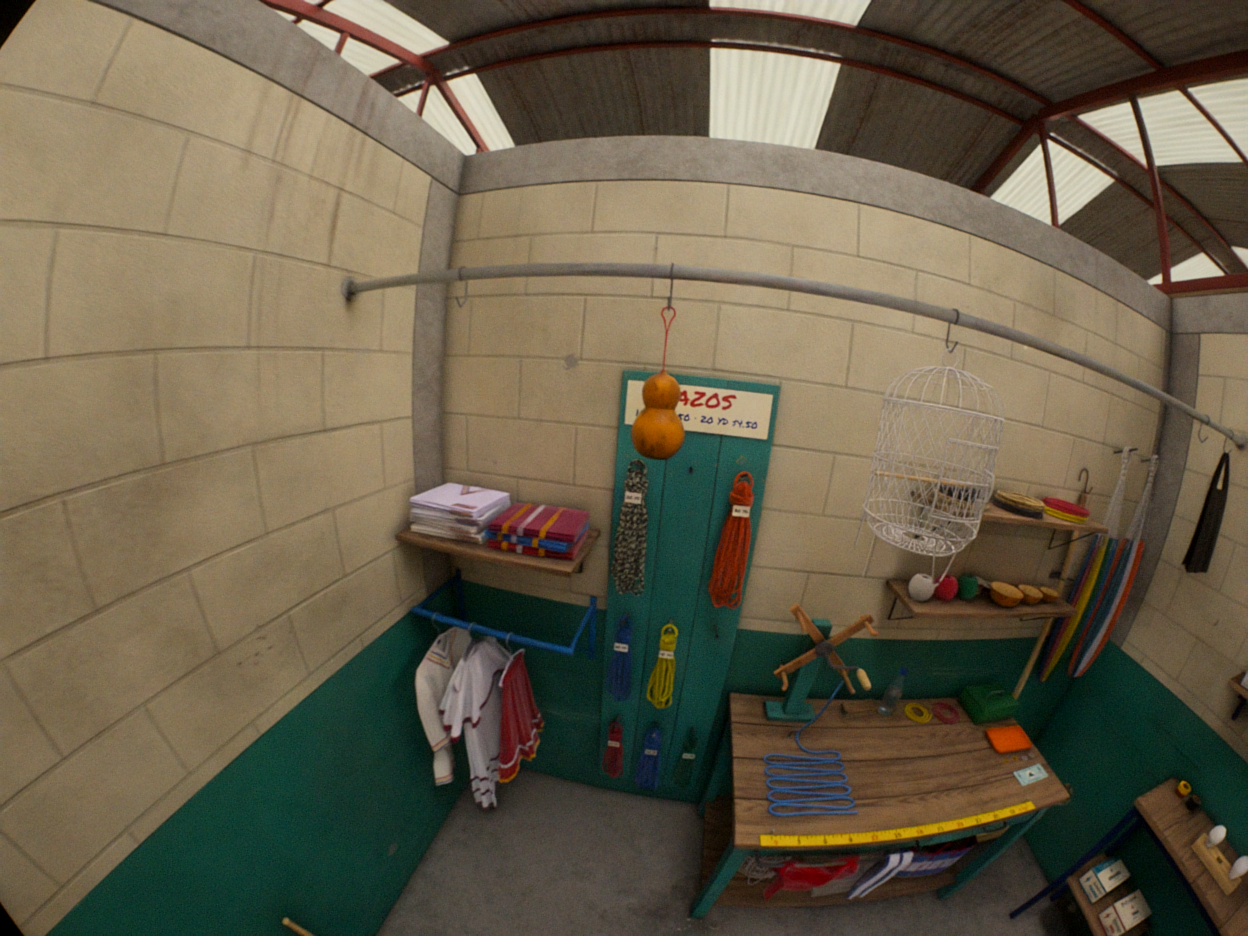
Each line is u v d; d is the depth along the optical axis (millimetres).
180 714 343
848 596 1170
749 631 1250
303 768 619
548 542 1003
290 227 530
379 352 897
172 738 308
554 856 1186
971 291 891
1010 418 952
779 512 1143
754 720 1165
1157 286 719
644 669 1326
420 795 1101
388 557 1025
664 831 1362
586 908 968
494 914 873
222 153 313
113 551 269
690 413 1093
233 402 505
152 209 235
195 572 434
